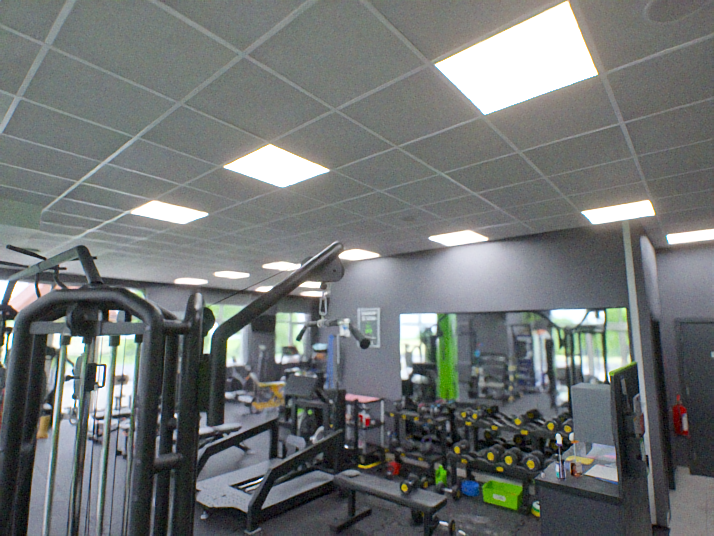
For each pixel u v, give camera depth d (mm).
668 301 5676
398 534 3735
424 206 3963
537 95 2088
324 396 5108
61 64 1862
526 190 3499
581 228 4670
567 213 4160
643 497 2939
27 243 5729
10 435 1526
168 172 3141
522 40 1693
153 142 2639
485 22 1601
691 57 1790
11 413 1536
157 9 1542
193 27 1635
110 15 1571
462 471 5264
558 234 4828
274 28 1636
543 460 4297
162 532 2029
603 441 2435
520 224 4600
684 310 5548
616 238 4427
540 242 4955
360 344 1493
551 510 2563
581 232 4665
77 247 2453
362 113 2280
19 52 1780
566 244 4757
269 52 1783
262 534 3719
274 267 7754
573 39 1684
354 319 6798
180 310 10513
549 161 2903
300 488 4441
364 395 6398
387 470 5411
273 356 12636
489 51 1762
